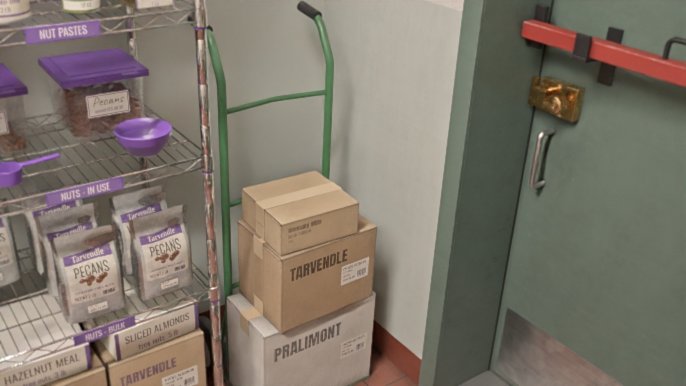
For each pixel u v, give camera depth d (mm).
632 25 1692
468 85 1808
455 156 1911
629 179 1799
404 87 2034
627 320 1908
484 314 2262
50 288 1750
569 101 1854
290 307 1993
